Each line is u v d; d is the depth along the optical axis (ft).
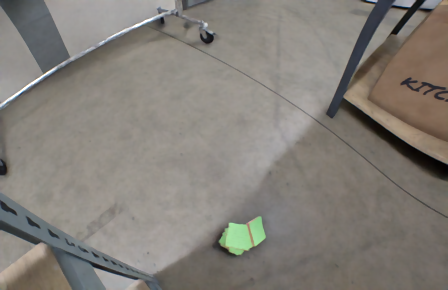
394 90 2.357
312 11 5.730
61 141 3.454
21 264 0.727
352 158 2.830
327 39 4.689
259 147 3.068
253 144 3.103
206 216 2.610
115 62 4.565
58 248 0.710
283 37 4.710
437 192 2.393
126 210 2.726
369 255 2.094
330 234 2.314
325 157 2.886
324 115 3.302
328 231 2.338
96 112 3.735
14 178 3.133
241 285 2.147
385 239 2.159
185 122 3.419
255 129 3.243
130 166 3.072
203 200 2.723
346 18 5.482
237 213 2.596
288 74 3.905
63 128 3.615
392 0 1.735
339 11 5.795
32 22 3.649
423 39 1.899
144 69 4.286
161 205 2.730
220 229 2.511
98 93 4.022
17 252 2.457
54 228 0.795
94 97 3.970
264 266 2.231
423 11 5.463
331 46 4.496
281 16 5.435
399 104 2.402
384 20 5.352
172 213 2.664
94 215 2.714
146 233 2.551
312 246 2.274
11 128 3.823
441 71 1.943
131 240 2.515
